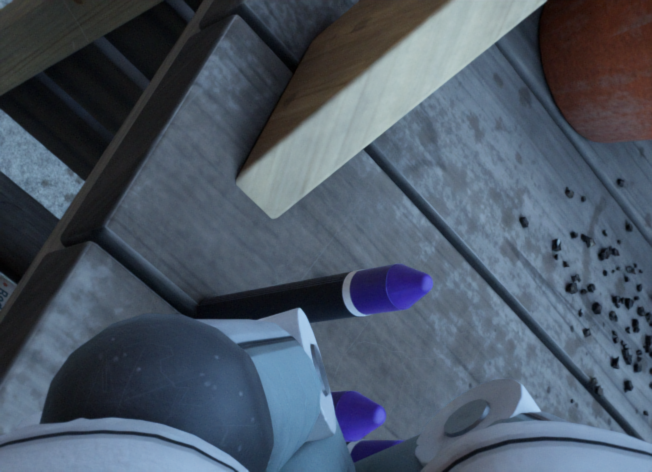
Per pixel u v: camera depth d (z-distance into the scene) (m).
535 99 0.461
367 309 0.257
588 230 0.476
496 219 0.426
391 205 0.380
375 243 0.370
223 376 0.077
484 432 0.072
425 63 0.313
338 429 0.135
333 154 0.326
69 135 0.944
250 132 0.335
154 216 0.303
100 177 0.321
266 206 0.333
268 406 0.087
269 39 0.352
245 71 0.338
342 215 0.360
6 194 0.955
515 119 0.447
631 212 0.510
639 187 0.517
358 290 0.256
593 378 0.458
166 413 0.073
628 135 0.467
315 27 0.365
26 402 0.266
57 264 0.292
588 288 0.467
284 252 0.338
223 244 0.320
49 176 1.293
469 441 0.071
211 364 0.077
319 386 0.120
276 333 0.114
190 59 0.339
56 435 0.068
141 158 0.306
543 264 0.445
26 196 0.970
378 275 0.252
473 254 0.413
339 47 0.339
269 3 0.351
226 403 0.076
